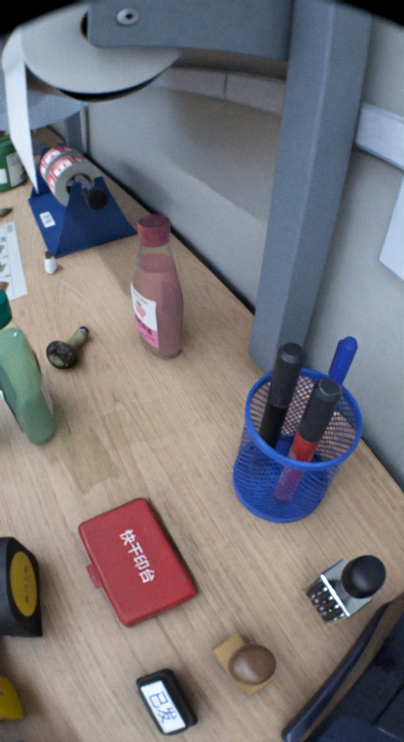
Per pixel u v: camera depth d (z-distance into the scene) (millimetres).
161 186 592
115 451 355
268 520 320
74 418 373
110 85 181
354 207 286
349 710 178
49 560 291
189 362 421
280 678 245
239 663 194
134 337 440
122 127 625
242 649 202
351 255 317
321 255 308
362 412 391
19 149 282
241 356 430
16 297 483
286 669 250
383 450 381
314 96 188
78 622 264
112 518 302
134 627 266
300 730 201
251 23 150
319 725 174
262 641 264
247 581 292
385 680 187
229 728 220
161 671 229
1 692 195
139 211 634
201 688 240
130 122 584
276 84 252
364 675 191
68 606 270
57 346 387
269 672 191
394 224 249
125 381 403
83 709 221
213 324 458
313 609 279
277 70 259
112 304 474
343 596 231
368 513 329
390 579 292
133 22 126
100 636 259
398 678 188
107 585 270
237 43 163
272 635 267
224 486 340
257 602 282
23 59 135
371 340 340
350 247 313
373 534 317
